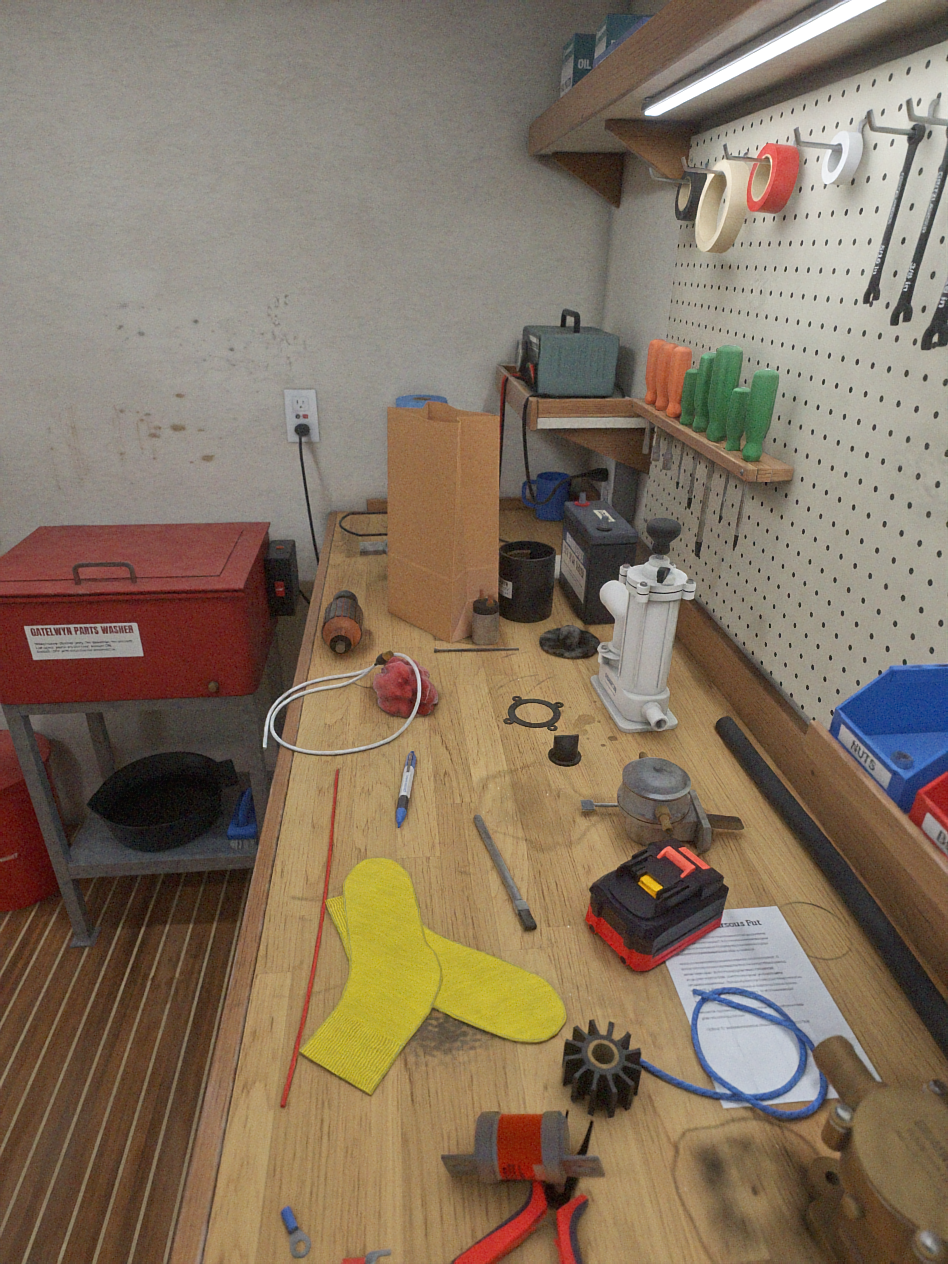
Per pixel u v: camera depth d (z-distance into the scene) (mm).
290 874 740
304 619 1902
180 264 1518
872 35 663
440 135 1460
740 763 911
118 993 1639
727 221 904
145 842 1705
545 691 1055
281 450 1705
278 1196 488
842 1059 464
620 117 1072
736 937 677
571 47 1321
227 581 1398
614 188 1475
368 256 1543
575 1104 543
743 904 712
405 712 985
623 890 657
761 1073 564
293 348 1609
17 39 1334
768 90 887
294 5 1349
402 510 1175
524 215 1536
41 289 1515
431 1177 499
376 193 1494
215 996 1636
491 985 626
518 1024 595
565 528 1331
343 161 1464
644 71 812
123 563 1366
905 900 679
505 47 1407
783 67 779
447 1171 502
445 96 1432
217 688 1464
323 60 1389
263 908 702
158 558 1491
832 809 789
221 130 1423
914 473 641
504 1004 611
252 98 1405
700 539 1010
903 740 565
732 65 724
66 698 1451
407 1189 492
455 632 1187
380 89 1418
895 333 659
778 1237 470
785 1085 551
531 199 1525
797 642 838
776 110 845
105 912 1839
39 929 1791
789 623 854
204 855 1682
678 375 1054
